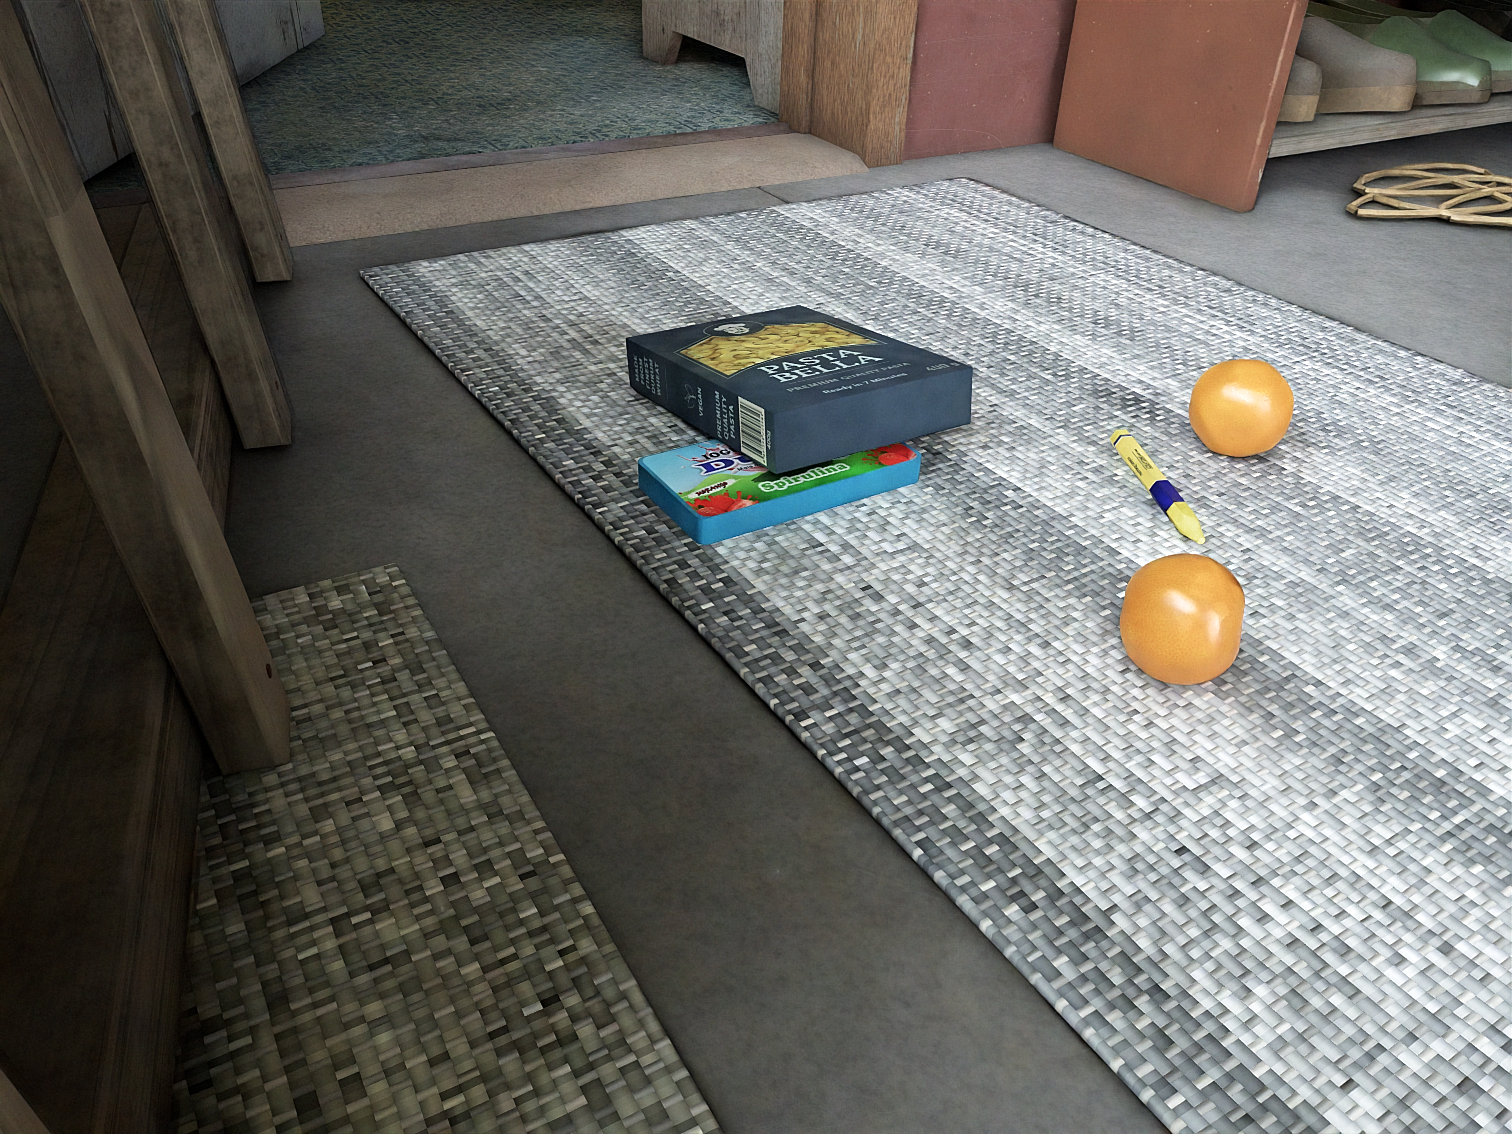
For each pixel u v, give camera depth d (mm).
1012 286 969
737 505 628
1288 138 1162
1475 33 1365
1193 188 1222
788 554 619
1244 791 482
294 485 672
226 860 434
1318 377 836
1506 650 570
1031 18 1300
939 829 459
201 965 396
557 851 443
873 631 565
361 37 1776
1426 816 474
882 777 482
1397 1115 365
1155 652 512
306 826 449
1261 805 476
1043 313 921
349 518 645
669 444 718
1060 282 981
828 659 546
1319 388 820
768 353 723
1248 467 718
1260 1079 373
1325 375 839
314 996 387
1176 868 446
